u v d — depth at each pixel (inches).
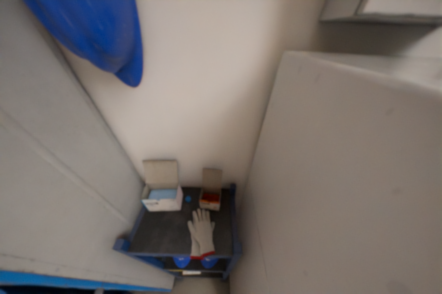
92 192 15.84
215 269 32.84
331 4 9.56
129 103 16.02
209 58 12.80
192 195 26.34
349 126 5.27
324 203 6.41
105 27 8.72
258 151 17.24
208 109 16.33
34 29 10.66
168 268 32.69
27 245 10.54
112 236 19.11
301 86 8.43
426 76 4.24
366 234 4.58
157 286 34.20
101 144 16.98
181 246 19.97
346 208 5.31
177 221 22.61
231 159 22.27
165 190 24.38
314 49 12.16
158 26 11.33
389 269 3.95
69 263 13.59
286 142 10.15
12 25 9.54
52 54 11.84
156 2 10.40
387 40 11.63
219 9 10.58
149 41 12.02
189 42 12.01
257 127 17.93
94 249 16.34
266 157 14.31
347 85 5.39
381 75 4.33
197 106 16.10
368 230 4.52
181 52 12.52
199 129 18.35
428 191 3.26
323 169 6.52
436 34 11.31
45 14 7.69
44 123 11.40
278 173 11.38
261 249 15.42
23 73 10.12
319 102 6.88
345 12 8.47
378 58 8.40
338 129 5.75
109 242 18.60
